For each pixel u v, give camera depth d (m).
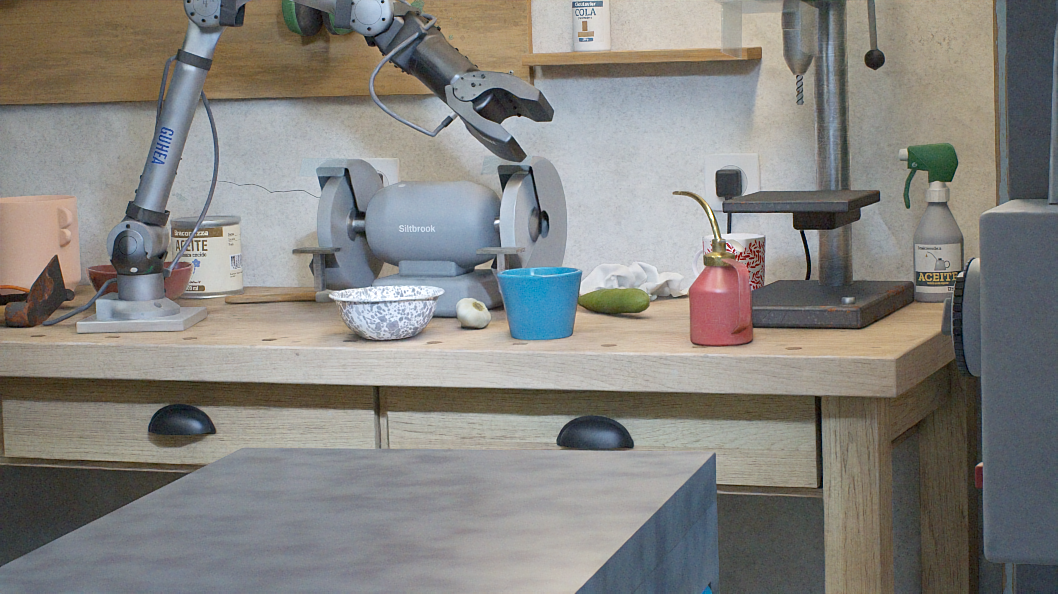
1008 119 1.467
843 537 3.046
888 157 3.600
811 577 3.717
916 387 3.305
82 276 4.125
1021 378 1.390
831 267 3.441
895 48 3.578
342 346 3.226
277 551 1.085
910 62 3.572
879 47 3.586
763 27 3.646
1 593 1.022
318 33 3.894
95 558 1.083
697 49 3.610
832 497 3.045
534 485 1.215
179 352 3.309
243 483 1.248
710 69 3.683
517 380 3.133
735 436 3.094
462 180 3.852
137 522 1.159
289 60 3.918
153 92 4.015
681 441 3.121
